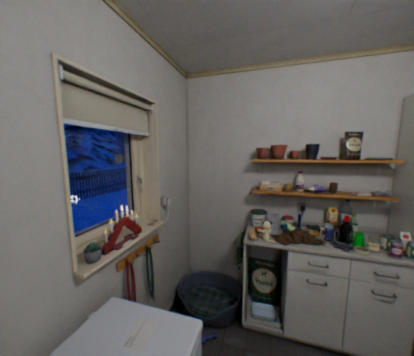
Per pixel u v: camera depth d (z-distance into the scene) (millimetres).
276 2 1119
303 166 1899
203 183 2230
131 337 831
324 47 1596
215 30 1373
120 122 1268
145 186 1686
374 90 1660
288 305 1601
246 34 1420
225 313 1779
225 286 2242
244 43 1536
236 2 1119
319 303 1526
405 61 1577
